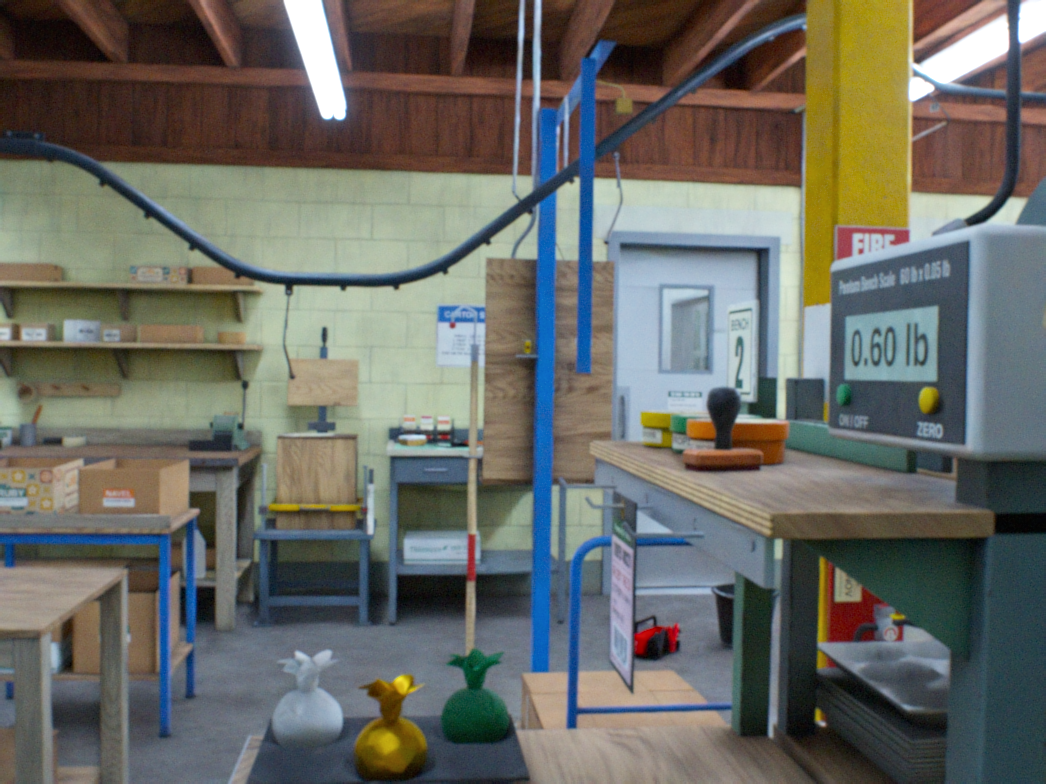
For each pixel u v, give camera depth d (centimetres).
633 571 93.0
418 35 603.0
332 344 595.1
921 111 625.8
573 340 374.9
